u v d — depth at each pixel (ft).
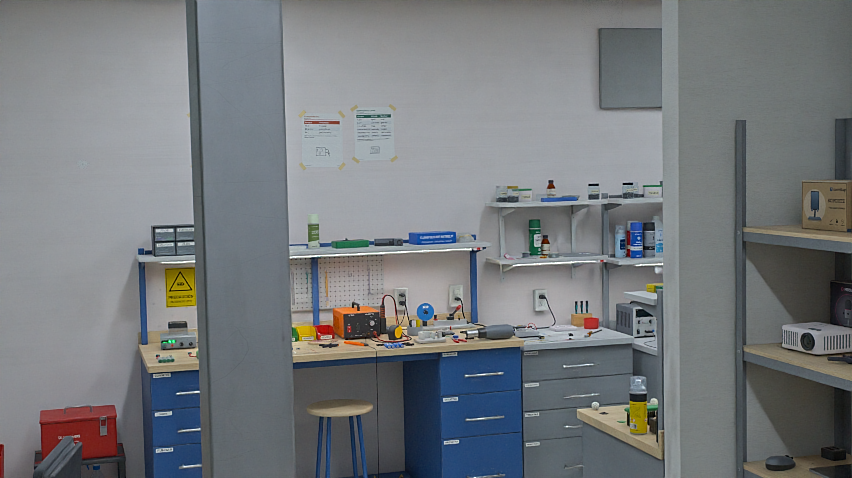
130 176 19.600
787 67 12.000
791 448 12.305
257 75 2.710
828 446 12.433
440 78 21.032
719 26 11.748
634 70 21.950
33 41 19.033
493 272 21.562
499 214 21.447
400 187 20.950
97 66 19.338
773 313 12.140
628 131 22.158
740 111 11.878
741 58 11.842
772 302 12.128
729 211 11.917
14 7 18.919
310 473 20.815
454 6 21.021
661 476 12.400
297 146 20.371
